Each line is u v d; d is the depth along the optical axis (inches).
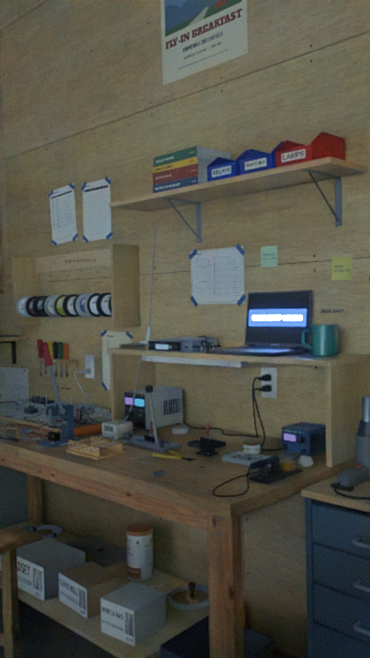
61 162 126.17
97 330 120.18
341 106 81.81
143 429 99.26
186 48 100.67
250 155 84.97
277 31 88.34
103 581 92.13
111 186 115.44
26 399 131.30
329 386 73.86
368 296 80.24
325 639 64.86
